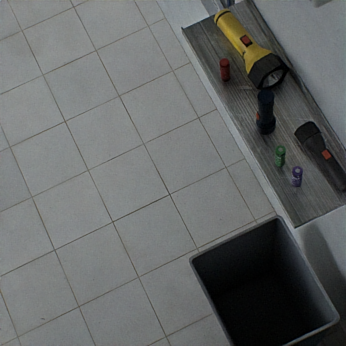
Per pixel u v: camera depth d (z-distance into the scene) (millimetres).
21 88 2770
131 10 2838
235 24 1543
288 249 2086
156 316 2420
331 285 2191
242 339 2361
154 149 2626
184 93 2691
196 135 2628
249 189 2536
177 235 2507
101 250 2517
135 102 2700
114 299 2453
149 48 2772
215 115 2647
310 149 1448
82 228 2552
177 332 2394
